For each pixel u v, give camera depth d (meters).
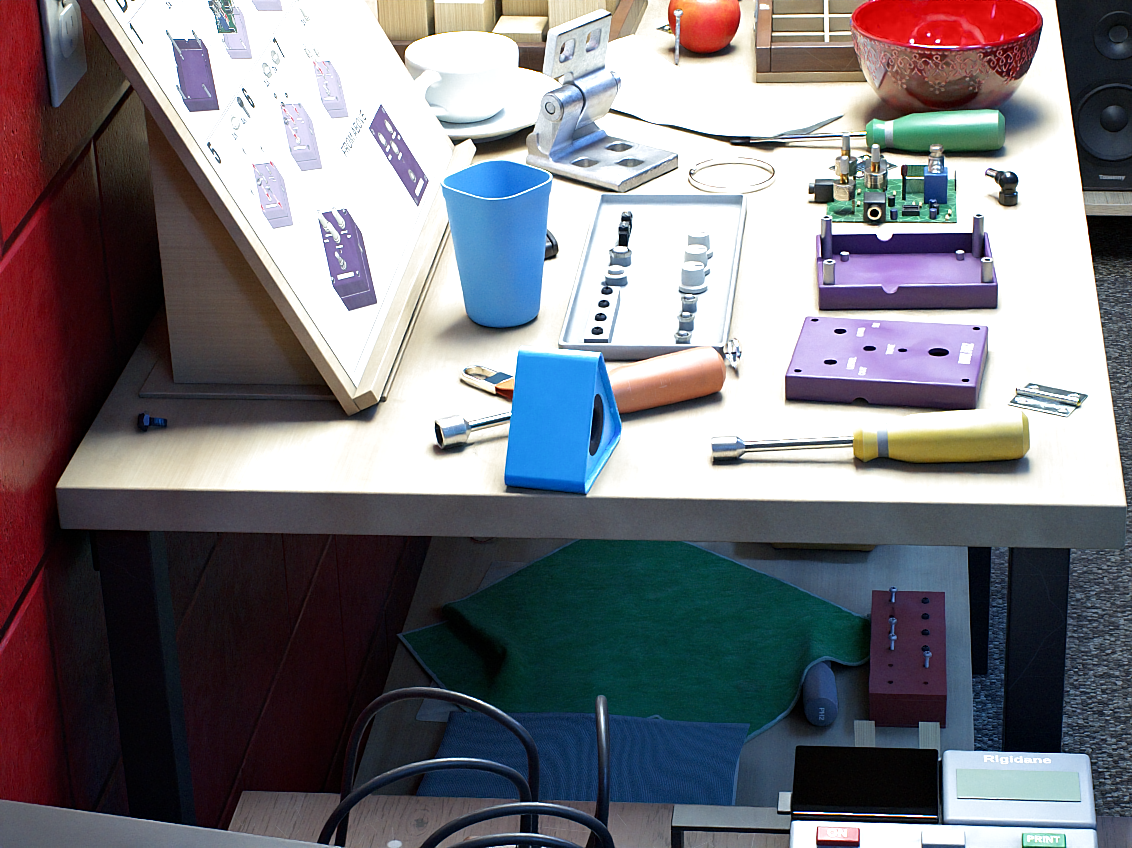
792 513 1.692
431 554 2.942
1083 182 4.063
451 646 2.766
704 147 2.221
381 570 2.903
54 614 1.772
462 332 1.922
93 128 1.842
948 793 1.621
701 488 1.705
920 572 2.870
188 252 1.814
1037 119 2.249
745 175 2.164
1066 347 1.865
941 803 1.656
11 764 1.690
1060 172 2.145
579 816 1.387
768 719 2.629
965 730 2.603
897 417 1.781
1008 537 1.683
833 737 2.601
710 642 2.755
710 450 1.750
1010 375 1.830
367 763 2.591
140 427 1.800
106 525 1.747
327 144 1.955
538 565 2.906
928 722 2.543
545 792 2.465
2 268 1.659
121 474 1.751
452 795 2.464
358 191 1.970
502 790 2.470
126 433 1.802
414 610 2.839
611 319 1.898
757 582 2.858
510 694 2.676
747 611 2.805
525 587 2.866
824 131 2.243
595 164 2.166
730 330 1.909
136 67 1.721
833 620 2.781
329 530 1.732
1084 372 1.830
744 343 1.889
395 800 1.737
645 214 2.092
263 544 2.358
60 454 1.780
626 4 2.451
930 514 1.682
